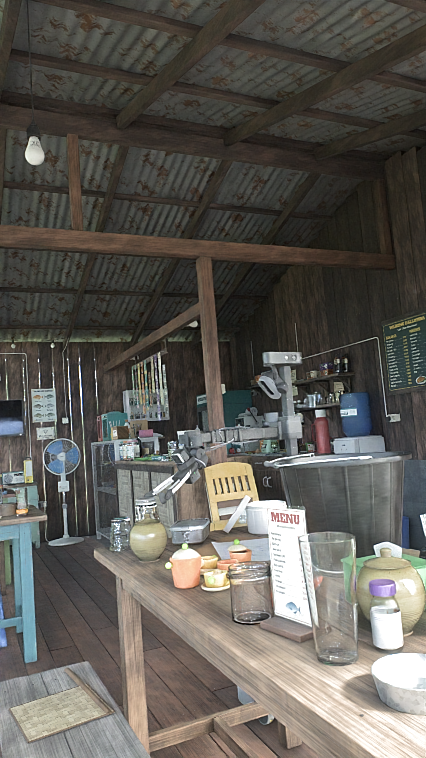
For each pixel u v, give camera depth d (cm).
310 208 551.0
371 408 518.2
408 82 313.2
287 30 265.8
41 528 660.4
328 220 565.0
